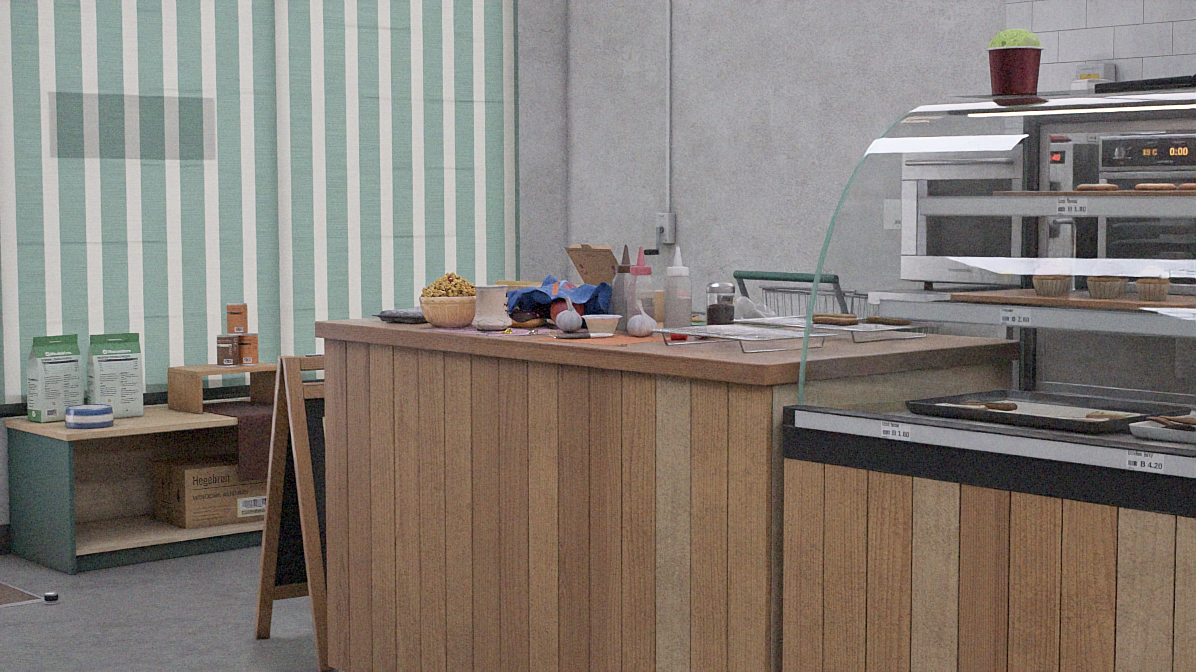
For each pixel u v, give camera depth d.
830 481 3.015
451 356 3.798
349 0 6.749
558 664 3.584
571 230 7.518
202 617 5.103
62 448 5.669
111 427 5.770
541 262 7.459
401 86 6.923
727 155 6.813
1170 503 2.534
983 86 5.916
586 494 3.491
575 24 7.432
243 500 6.159
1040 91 5.740
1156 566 2.561
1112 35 5.534
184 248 6.352
